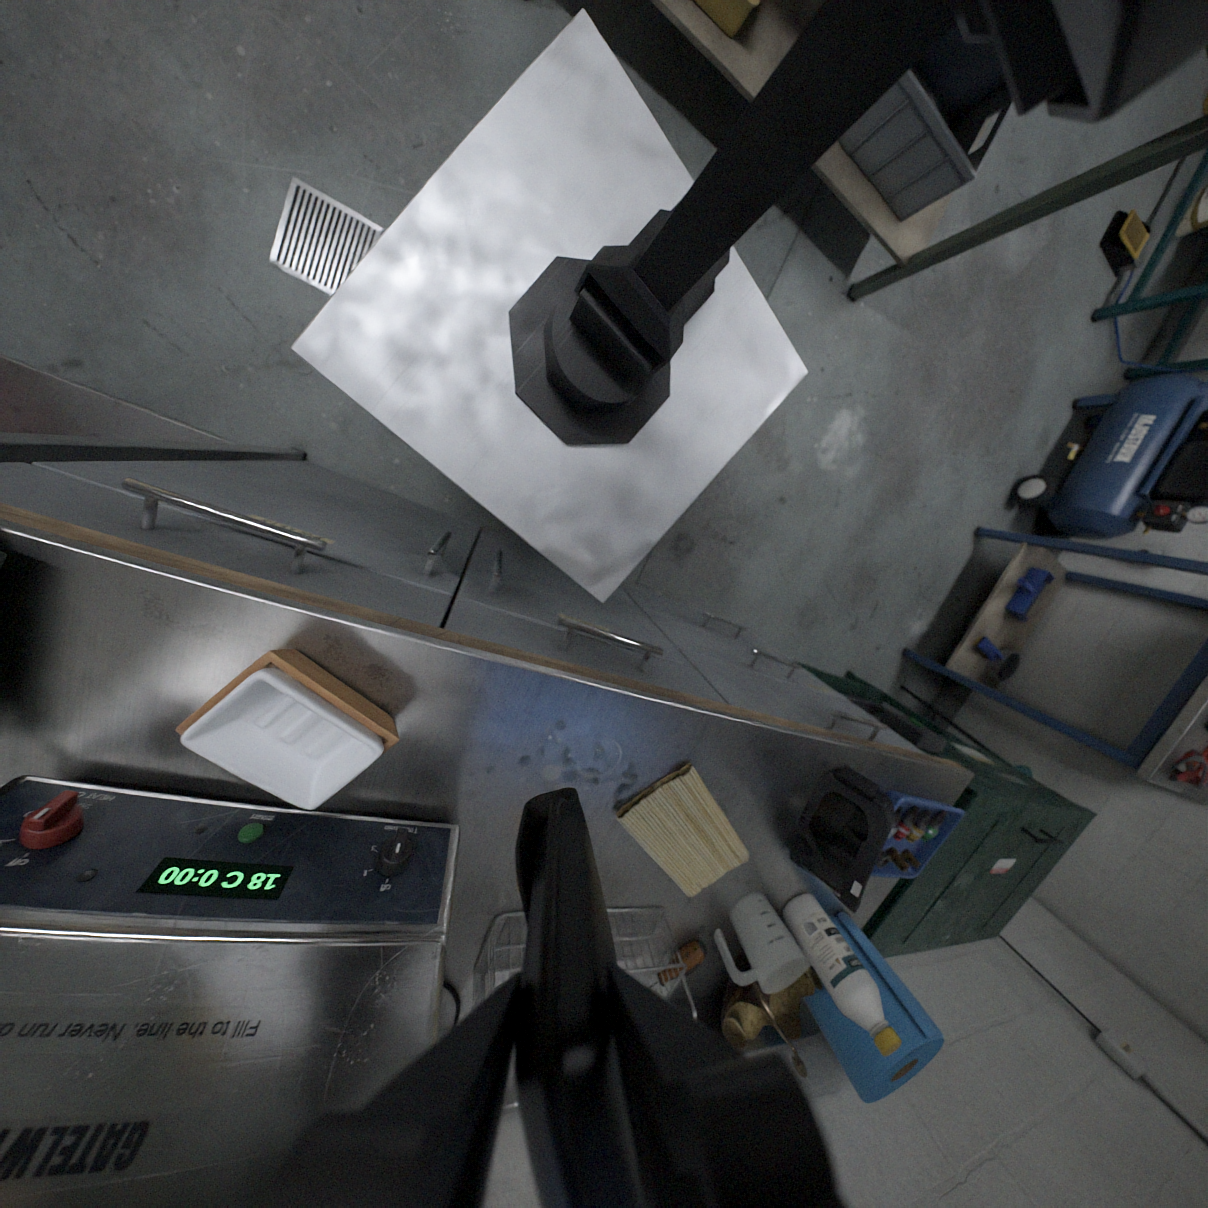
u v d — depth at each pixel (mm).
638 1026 82
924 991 919
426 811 389
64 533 252
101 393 672
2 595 238
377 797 368
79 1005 182
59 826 231
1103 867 1458
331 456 993
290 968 236
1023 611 1795
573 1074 86
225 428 908
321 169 815
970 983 1001
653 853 500
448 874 336
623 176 412
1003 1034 882
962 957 1086
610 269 286
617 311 331
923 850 735
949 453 1628
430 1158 50
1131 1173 668
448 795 391
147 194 744
